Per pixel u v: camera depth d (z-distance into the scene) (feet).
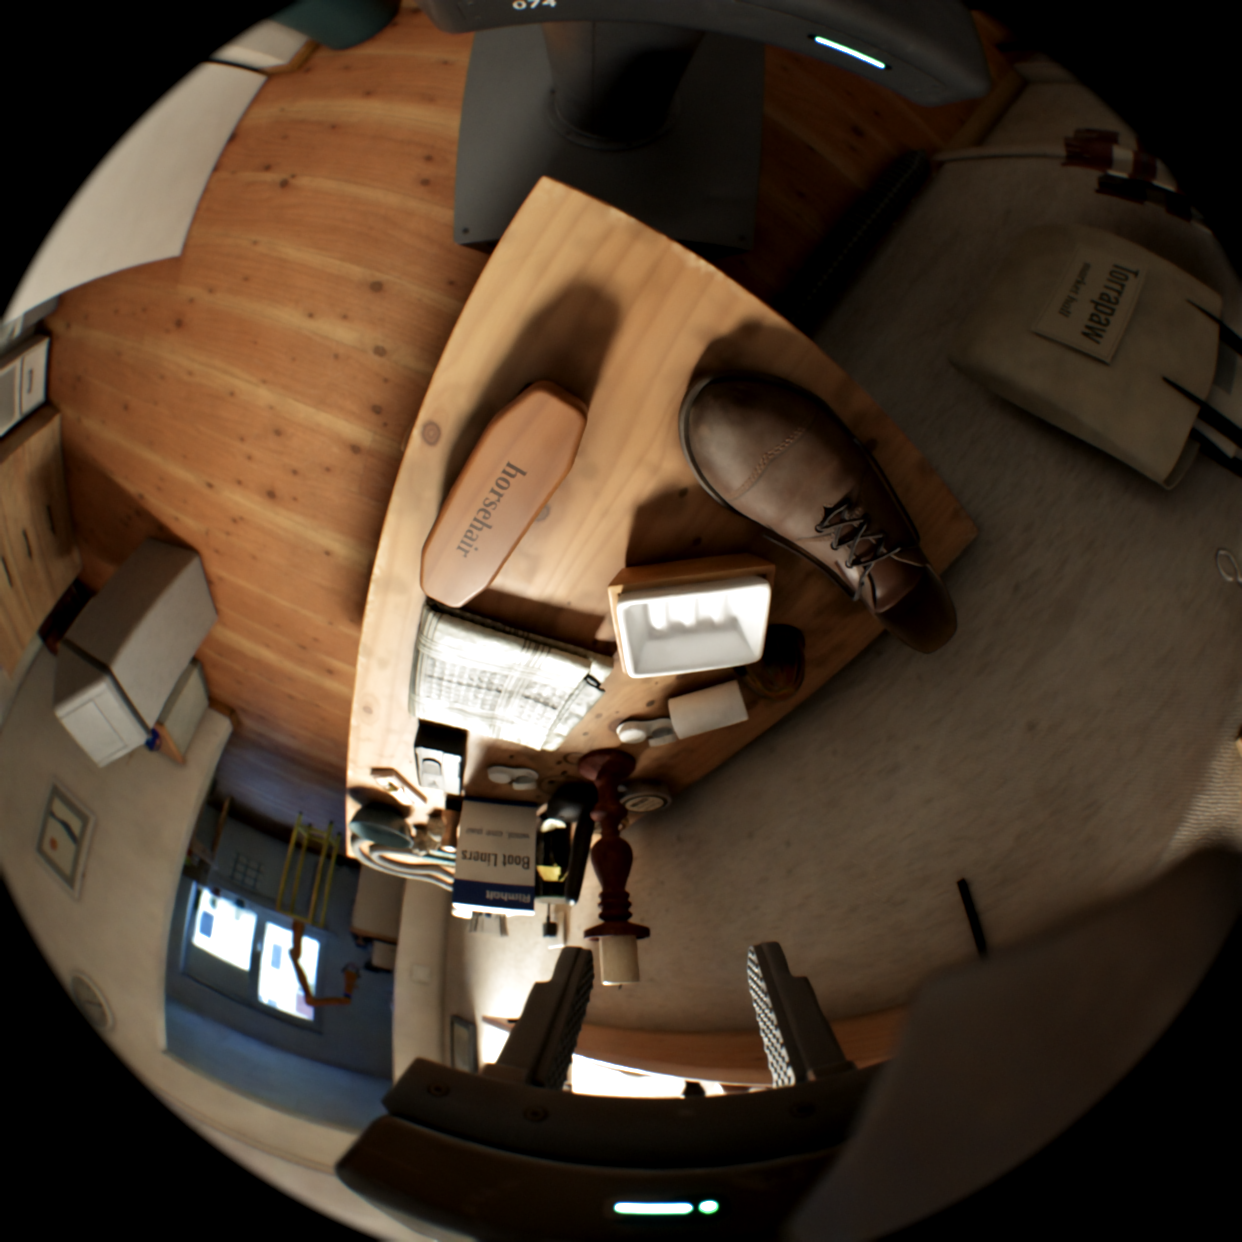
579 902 2.482
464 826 1.811
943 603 1.040
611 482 0.974
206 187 0.956
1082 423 0.664
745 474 0.840
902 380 1.706
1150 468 0.468
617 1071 1.018
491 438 0.740
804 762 1.550
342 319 2.345
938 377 1.493
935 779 1.048
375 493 3.355
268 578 3.761
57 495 1.830
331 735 5.746
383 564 1.056
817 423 0.790
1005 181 0.959
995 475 1.160
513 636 1.167
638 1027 1.479
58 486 1.831
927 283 1.625
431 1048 3.395
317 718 5.442
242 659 4.541
